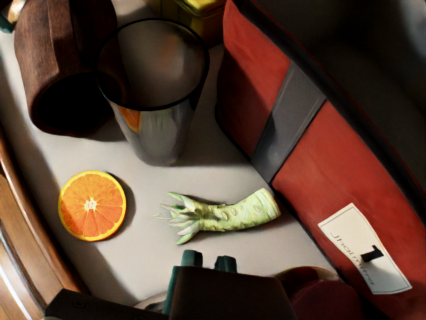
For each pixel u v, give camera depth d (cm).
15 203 122.8
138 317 10.5
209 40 43.4
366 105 43.5
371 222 24.9
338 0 38.3
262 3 29.6
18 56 33.1
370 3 40.6
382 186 21.4
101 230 35.4
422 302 22.2
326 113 22.7
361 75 45.3
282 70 24.2
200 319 7.4
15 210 121.8
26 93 31.1
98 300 11.0
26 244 117.6
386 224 22.8
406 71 42.6
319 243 36.1
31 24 31.0
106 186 37.2
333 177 25.6
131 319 10.3
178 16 41.4
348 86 44.3
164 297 33.2
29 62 30.6
